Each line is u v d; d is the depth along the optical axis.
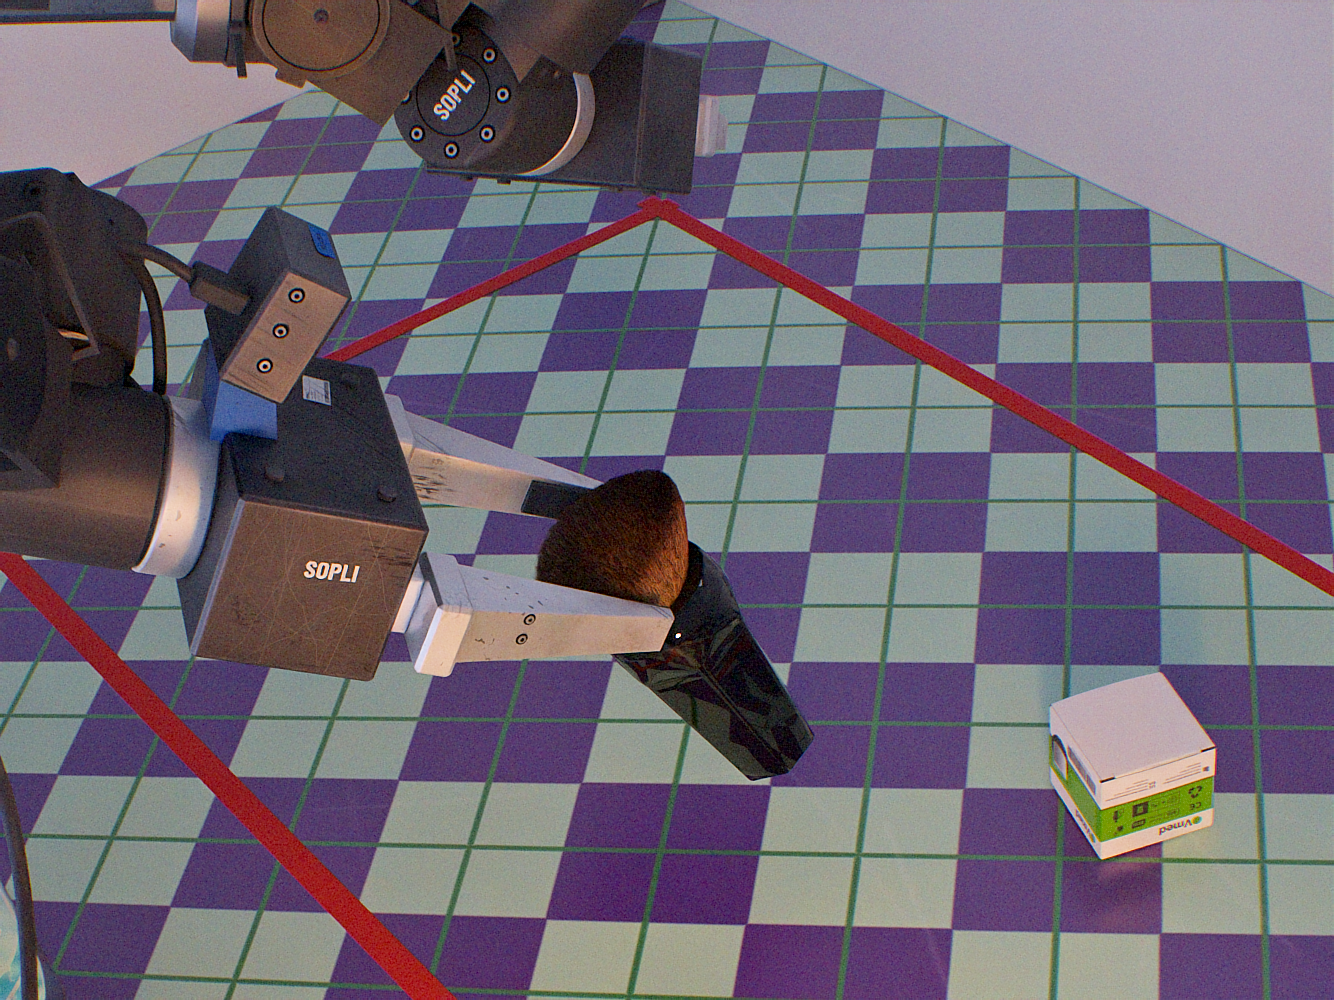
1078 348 1.209
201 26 0.846
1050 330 1.226
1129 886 0.921
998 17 1.333
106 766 1.077
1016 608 1.060
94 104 1.505
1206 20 1.190
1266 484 1.100
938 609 1.068
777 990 0.911
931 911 0.929
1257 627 1.024
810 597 1.089
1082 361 1.200
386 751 1.054
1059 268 1.271
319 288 0.691
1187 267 1.254
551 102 0.909
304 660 0.740
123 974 0.974
